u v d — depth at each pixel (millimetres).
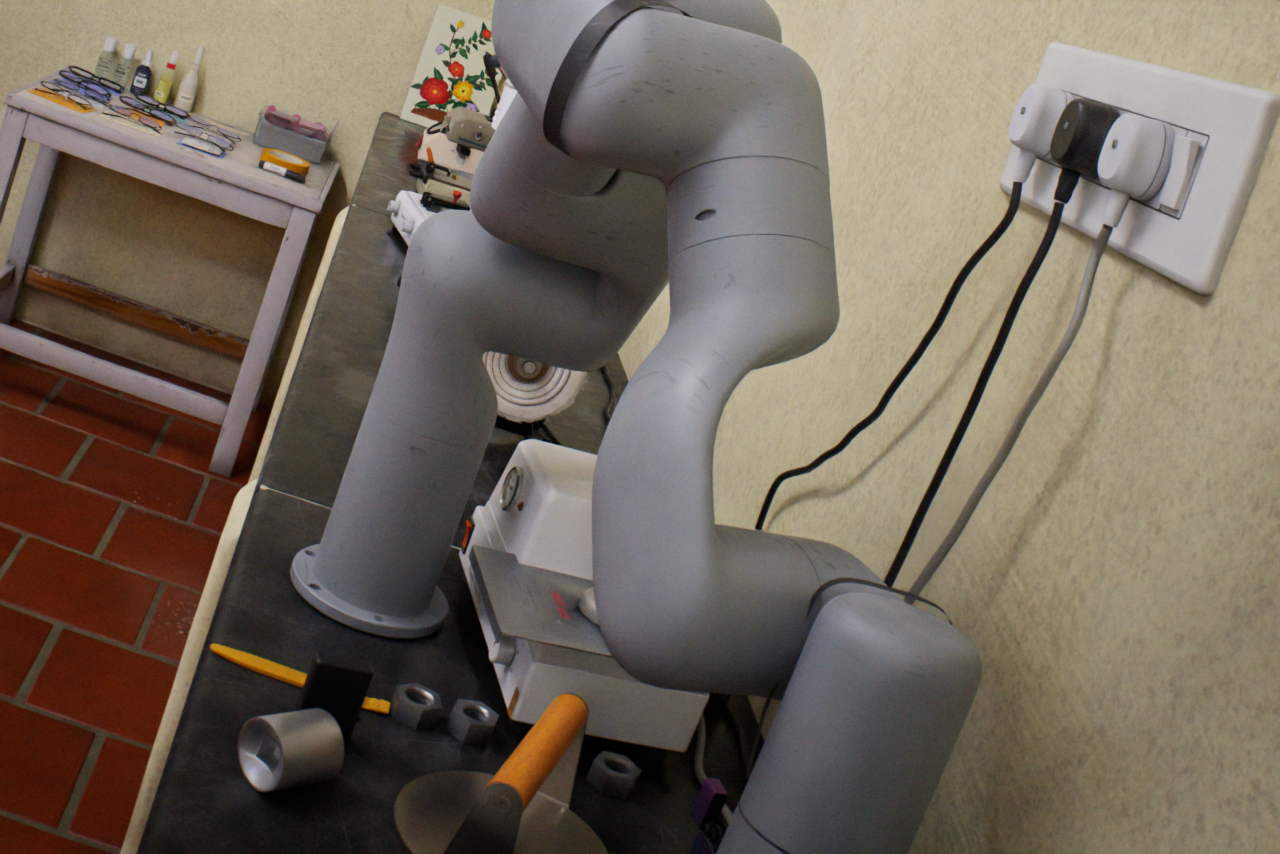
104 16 3574
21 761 1917
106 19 3574
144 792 1196
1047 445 836
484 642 1098
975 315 1000
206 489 3052
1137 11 914
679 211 744
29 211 3516
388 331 1833
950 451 900
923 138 1219
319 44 3612
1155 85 842
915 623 588
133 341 3630
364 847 789
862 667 567
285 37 3605
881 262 1216
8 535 2539
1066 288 884
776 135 740
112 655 2283
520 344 1073
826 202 744
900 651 565
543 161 974
